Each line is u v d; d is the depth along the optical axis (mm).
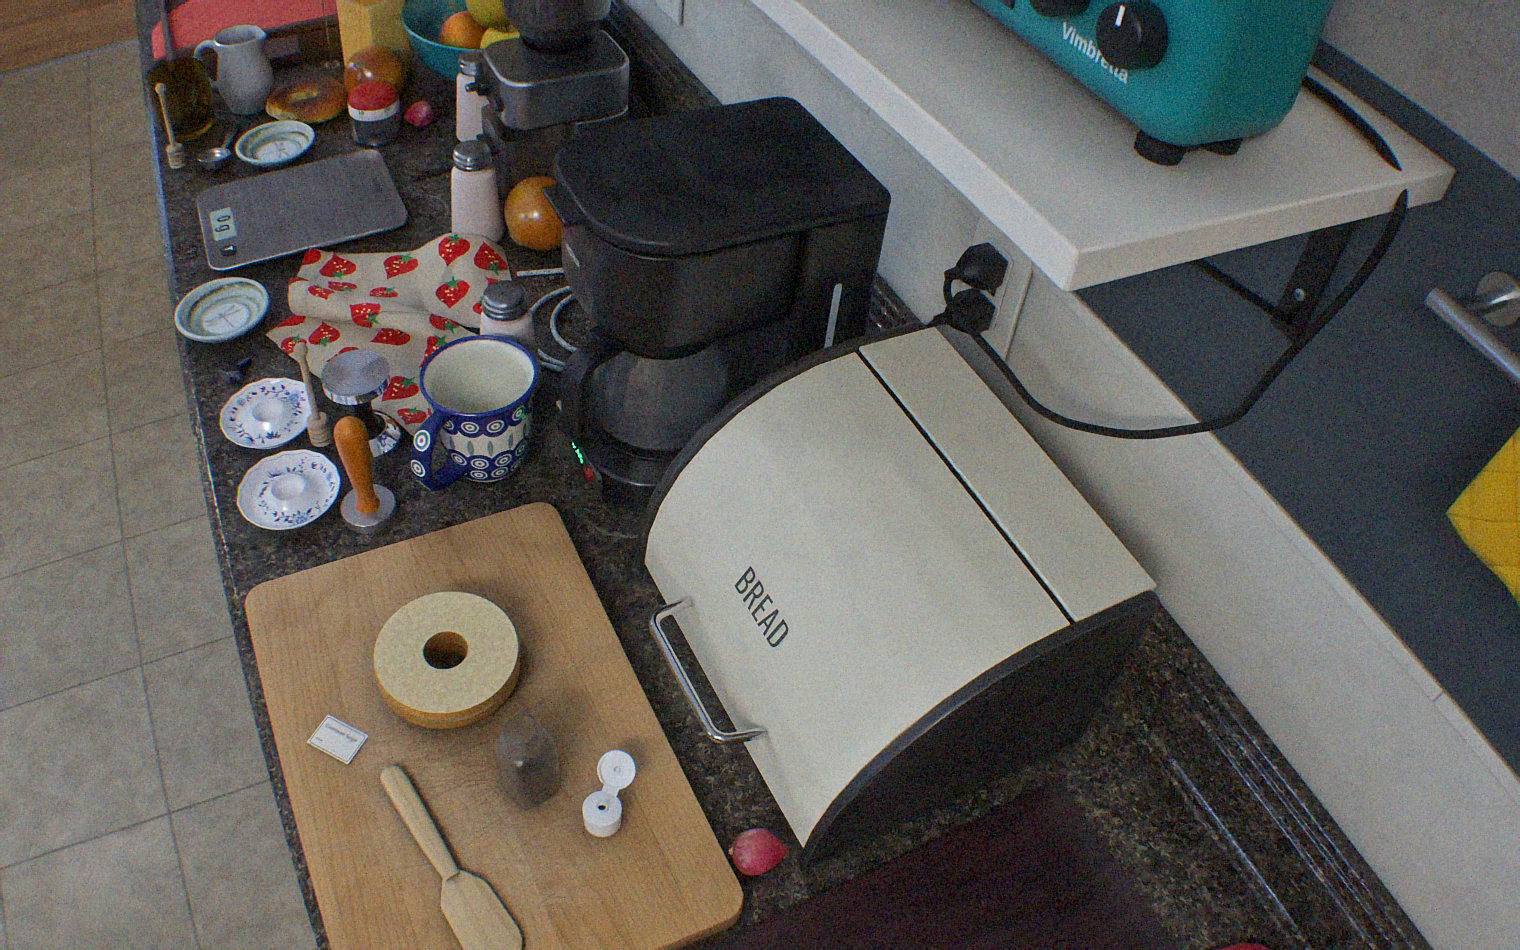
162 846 1596
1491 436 528
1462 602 572
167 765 1688
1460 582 570
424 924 672
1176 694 799
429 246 1136
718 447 818
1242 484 706
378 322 1038
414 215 1193
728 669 791
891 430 782
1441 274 529
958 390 810
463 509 925
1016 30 490
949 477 756
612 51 1142
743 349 951
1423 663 607
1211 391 712
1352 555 639
